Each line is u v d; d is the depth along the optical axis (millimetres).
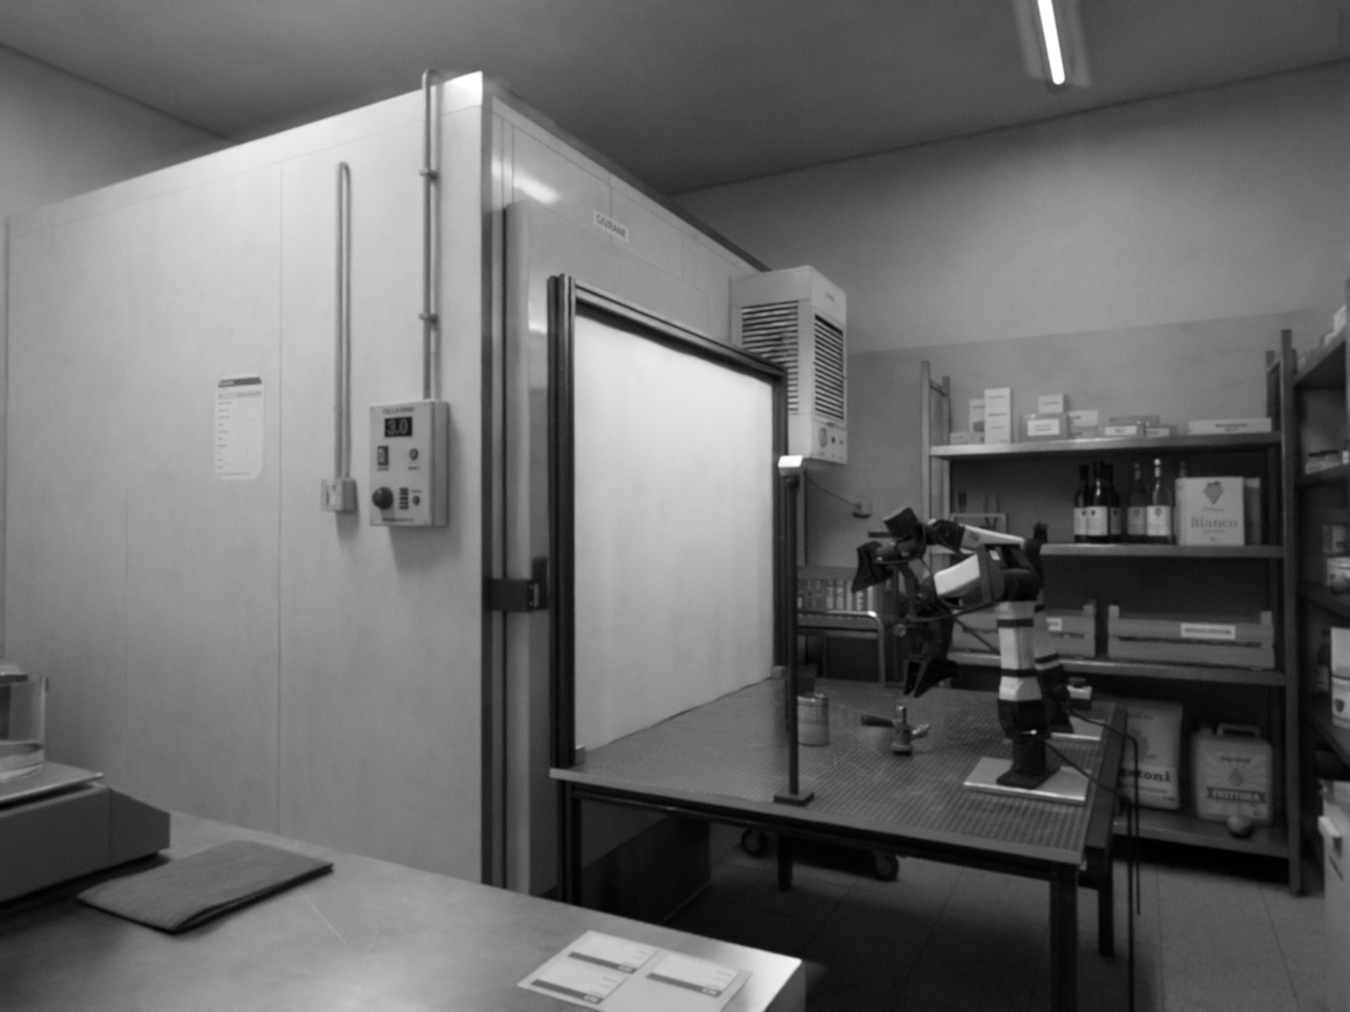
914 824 1516
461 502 2106
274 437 2417
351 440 2280
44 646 2931
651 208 2826
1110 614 3197
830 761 1918
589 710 2017
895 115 3636
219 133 3780
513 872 2113
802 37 3049
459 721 2100
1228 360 3363
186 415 2598
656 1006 630
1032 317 3689
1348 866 1986
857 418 4030
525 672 2104
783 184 4213
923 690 1984
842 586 3249
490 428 2109
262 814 2419
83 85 3315
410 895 821
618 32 3014
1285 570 2894
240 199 2498
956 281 3834
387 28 2984
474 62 3206
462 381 2110
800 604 3332
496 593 2085
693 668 2479
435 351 2151
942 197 3867
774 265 4229
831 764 1894
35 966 691
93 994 650
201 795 2542
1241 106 3354
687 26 2979
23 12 2883
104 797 868
